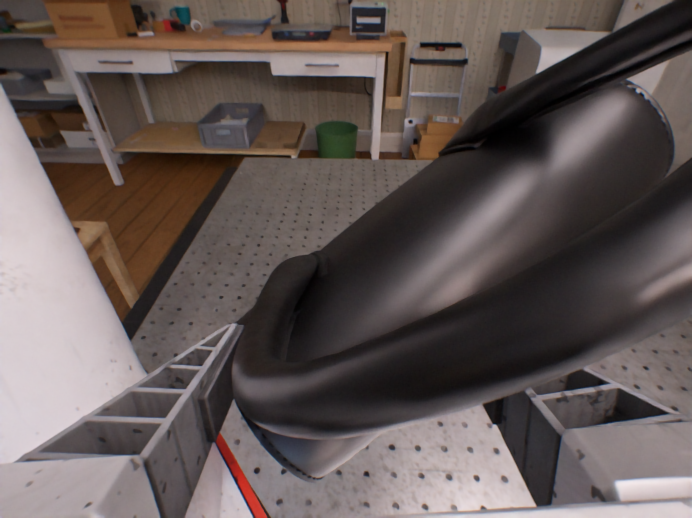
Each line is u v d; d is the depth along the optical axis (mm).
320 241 632
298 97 2563
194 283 547
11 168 111
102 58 1855
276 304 92
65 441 66
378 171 851
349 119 2640
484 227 109
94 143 2521
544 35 1417
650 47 83
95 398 110
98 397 110
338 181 810
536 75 109
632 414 66
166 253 1770
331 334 105
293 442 102
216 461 135
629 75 91
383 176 830
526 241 110
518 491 330
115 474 52
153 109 2662
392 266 110
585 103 118
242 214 700
